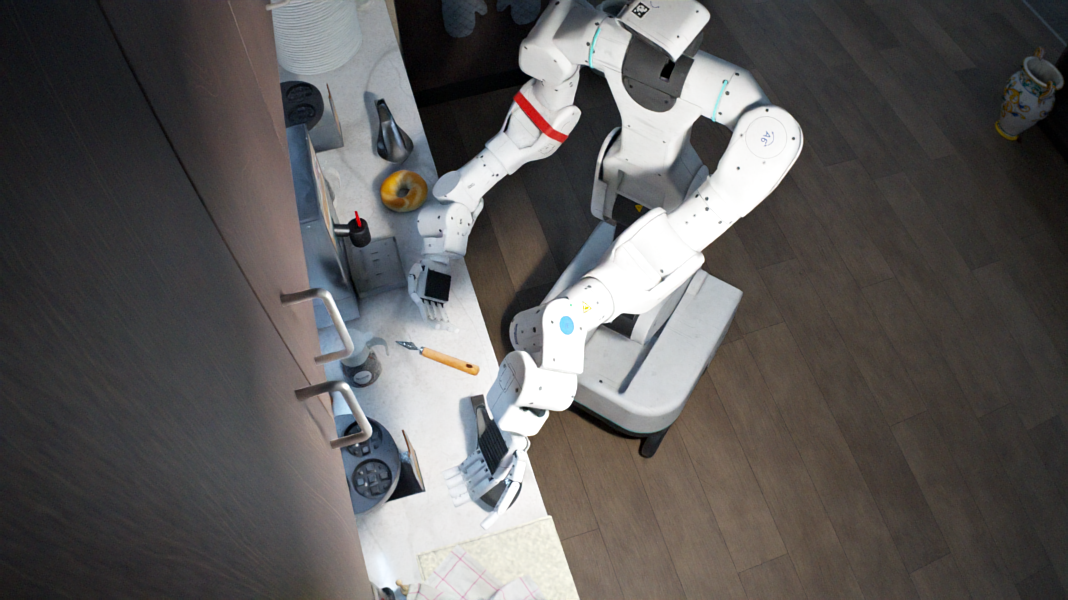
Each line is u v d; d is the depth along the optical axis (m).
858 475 2.305
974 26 3.583
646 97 1.260
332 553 0.476
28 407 0.158
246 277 0.454
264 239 0.548
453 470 1.206
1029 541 2.151
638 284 1.220
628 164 1.480
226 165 0.469
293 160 1.379
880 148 3.069
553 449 2.372
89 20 0.254
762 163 1.155
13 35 0.186
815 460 2.337
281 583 0.334
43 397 0.166
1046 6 3.747
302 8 1.845
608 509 2.266
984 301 2.654
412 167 1.870
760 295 2.673
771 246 2.788
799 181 2.961
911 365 2.514
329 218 1.461
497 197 2.912
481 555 1.363
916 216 2.872
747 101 1.166
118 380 0.218
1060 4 3.773
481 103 3.189
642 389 2.071
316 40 1.943
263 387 0.421
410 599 1.305
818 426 2.400
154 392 0.247
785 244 2.793
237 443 0.335
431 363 1.582
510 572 1.346
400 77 2.050
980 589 2.079
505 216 2.863
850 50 3.418
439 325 1.531
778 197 2.915
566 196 2.913
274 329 0.501
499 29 2.948
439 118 3.143
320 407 0.605
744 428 2.402
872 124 3.147
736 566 2.162
